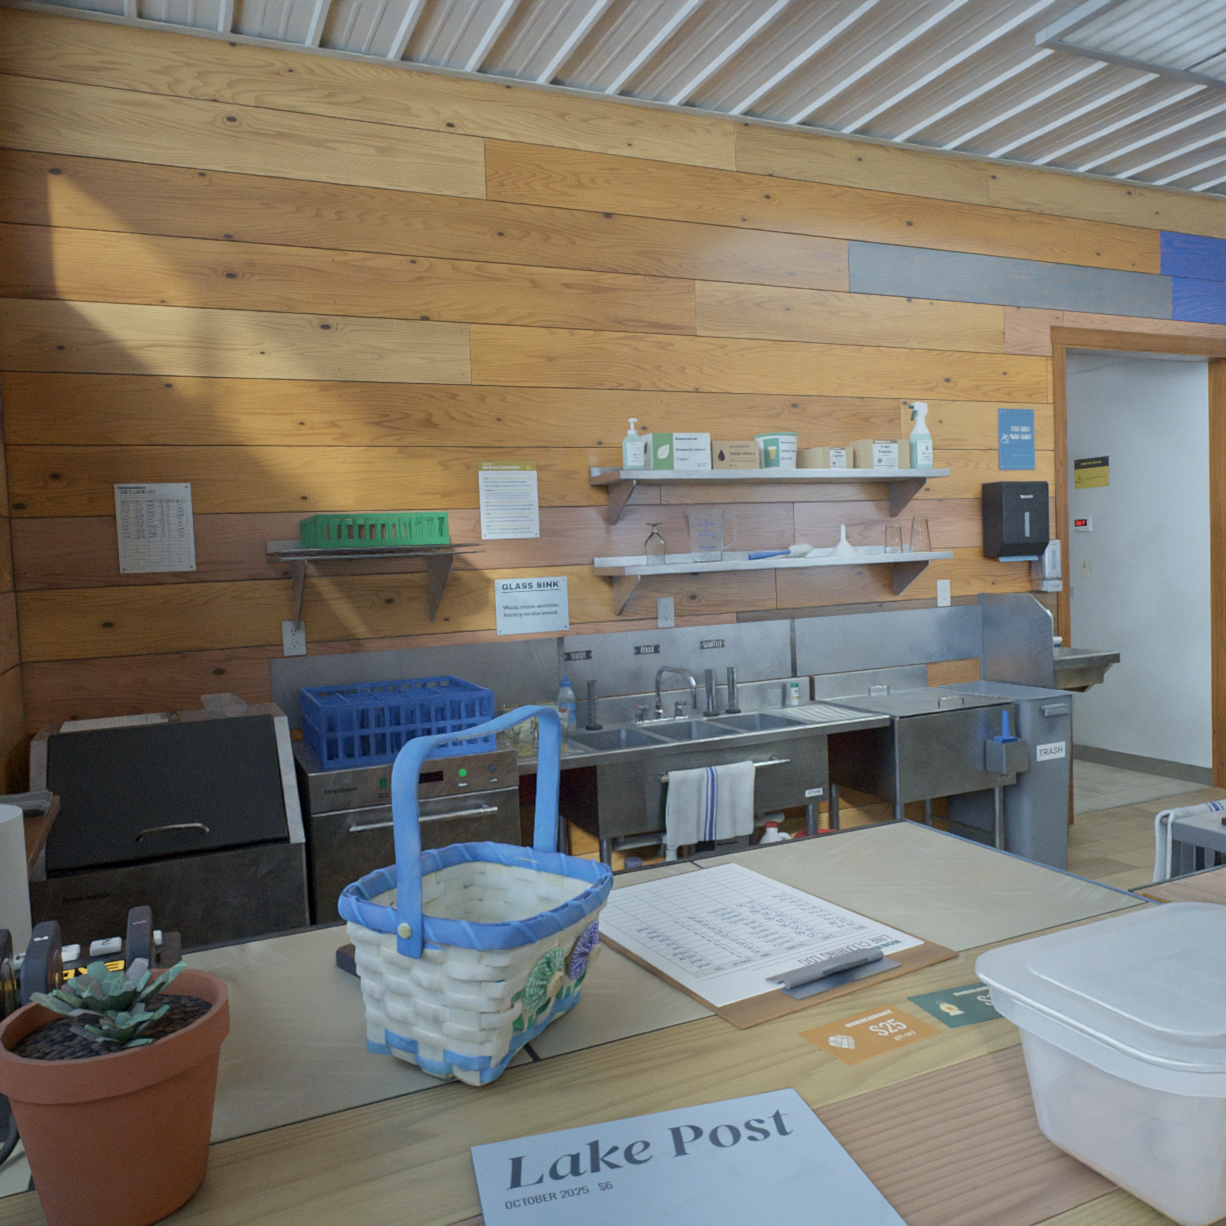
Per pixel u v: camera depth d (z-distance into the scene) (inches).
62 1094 19.89
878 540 172.03
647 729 148.87
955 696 154.32
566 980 28.72
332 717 114.67
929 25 131.65
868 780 154.72
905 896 39.30
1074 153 179.27
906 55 140.69
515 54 135.86
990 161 178.97
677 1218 20.45
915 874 41.86
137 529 124.89
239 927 105.41
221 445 128.90
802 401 164.80
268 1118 25.27
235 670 130.31
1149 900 37.68
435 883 31.43
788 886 40.48
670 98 151.04
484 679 143.85
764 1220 20.27
